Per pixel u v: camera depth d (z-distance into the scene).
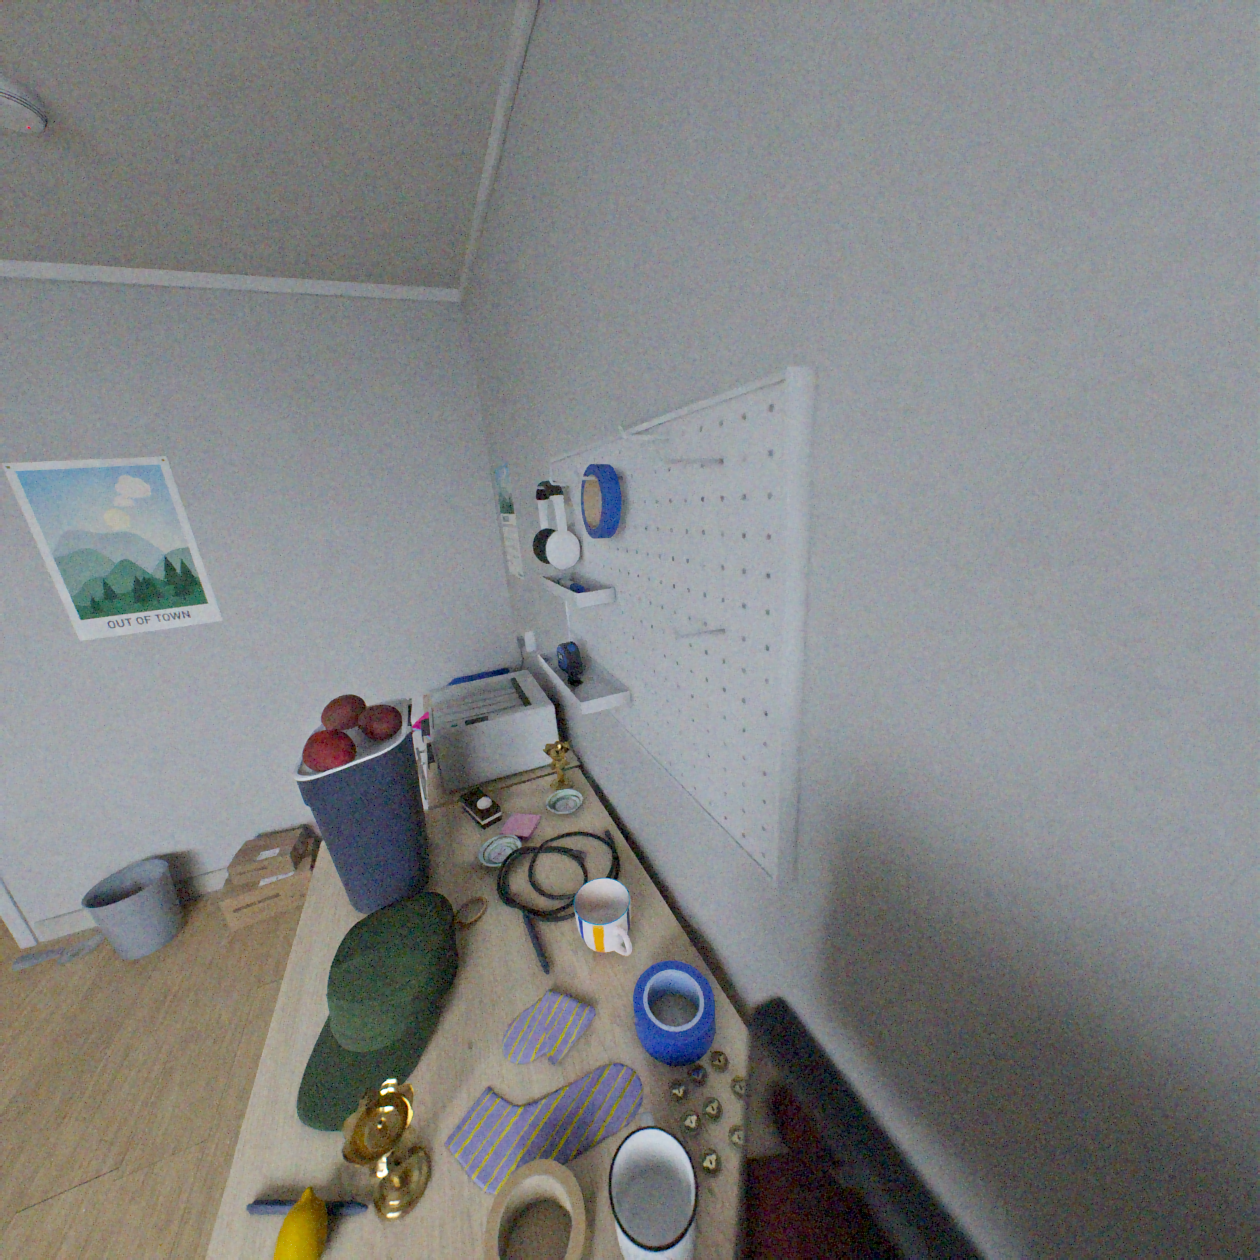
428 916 0.781
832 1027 0.544
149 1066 1.367
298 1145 0.594
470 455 1.971
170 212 1.230
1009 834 0.323
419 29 0.819
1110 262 0.229
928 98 0.286
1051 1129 0.334
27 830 1.730
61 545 1.572
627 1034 0.685
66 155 1.020
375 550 1.927
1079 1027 0.305
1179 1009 0.258
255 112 0.955
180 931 1.821
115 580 1.646
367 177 1.165
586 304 0.797
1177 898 0.250
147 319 1.518
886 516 0.363
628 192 0.613
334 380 1.738
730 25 0.413
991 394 0.285
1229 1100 0.246
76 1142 1.209
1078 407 0.250
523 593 1.827
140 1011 1.528
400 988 0.684
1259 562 0.205
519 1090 0.630
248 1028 1.447
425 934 0.747
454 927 0.800
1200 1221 0.266
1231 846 0.228
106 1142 1.203
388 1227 0.519
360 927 0.770
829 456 0.401
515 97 0.921
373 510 1.888
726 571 0.525
